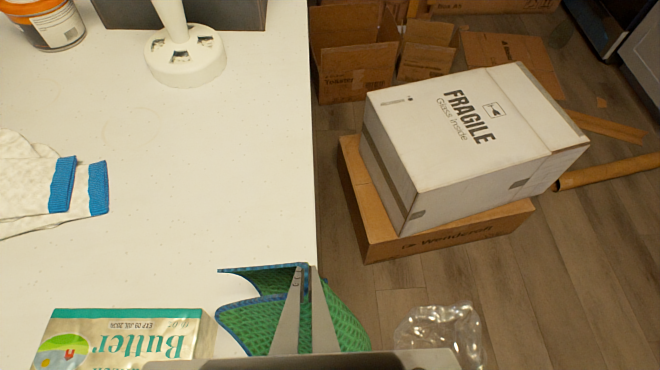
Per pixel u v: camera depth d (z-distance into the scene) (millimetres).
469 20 2215
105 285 376
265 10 617
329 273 1323
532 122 1112
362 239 1300
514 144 1060
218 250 403
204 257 398
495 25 2204
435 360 134
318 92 1709
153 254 396
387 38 1707
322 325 193
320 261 1345
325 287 283
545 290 1338
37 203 394
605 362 1217
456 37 1780
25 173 407
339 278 1315
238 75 552
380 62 1619
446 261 1375
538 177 1175
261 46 591
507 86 1193
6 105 494
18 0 497
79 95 511
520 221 1355
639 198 1584
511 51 2064
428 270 1351
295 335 184
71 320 300
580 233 1474
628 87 1972
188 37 520
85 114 494
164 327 301
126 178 444
